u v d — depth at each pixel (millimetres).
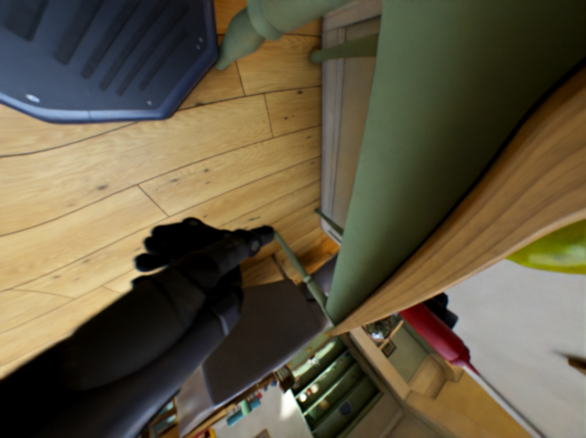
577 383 359
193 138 528
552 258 73
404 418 1899
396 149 104
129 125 401
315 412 2078
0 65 167
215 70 446
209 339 59
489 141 60
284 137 741
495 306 463
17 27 161
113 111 241
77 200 411
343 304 407
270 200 935
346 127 718
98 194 441
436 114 74
